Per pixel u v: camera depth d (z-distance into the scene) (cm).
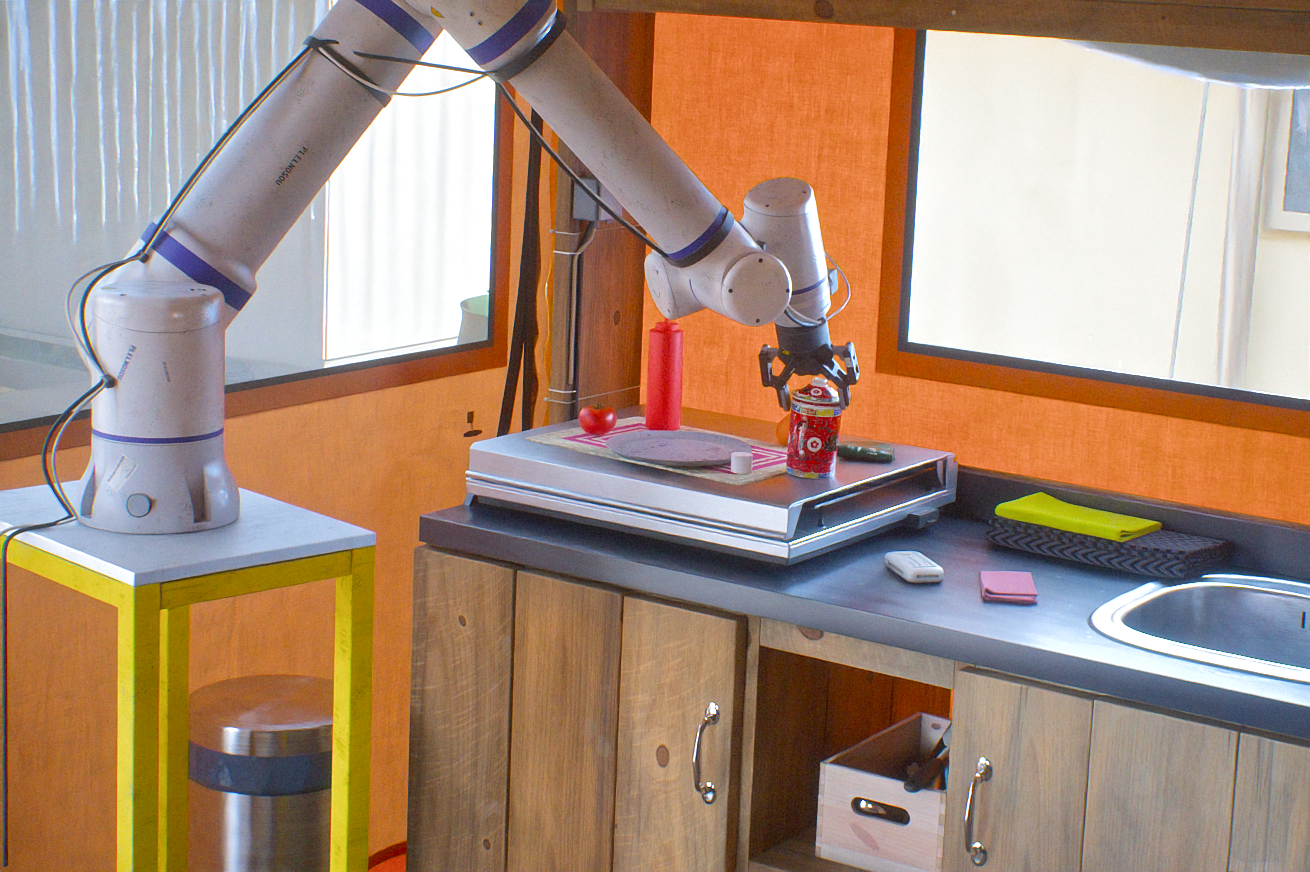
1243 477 367.1
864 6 359.3
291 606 391.9
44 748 351.5
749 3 370.2
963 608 327.9
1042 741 311.3
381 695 412.5
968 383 391.1
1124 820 306.3
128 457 290.9
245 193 307.9
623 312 409.8
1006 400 387.8
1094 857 309.2
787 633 334.8
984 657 315.1
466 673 363.5
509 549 356.8
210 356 293.1
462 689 364.3
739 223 337.3
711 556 349.3
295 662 395.1
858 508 363.8
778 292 320.2
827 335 347.4
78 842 359.2
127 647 275.4
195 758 355.7
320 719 355.1
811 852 347.0
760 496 342.4
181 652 328.1
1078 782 309.2
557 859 358.1
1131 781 305.1
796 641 334.1
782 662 343.7
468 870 368.0
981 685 315.3
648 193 313.0
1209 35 330.6
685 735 342.5
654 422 382.7
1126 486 378.2
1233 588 345.3
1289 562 353.5
